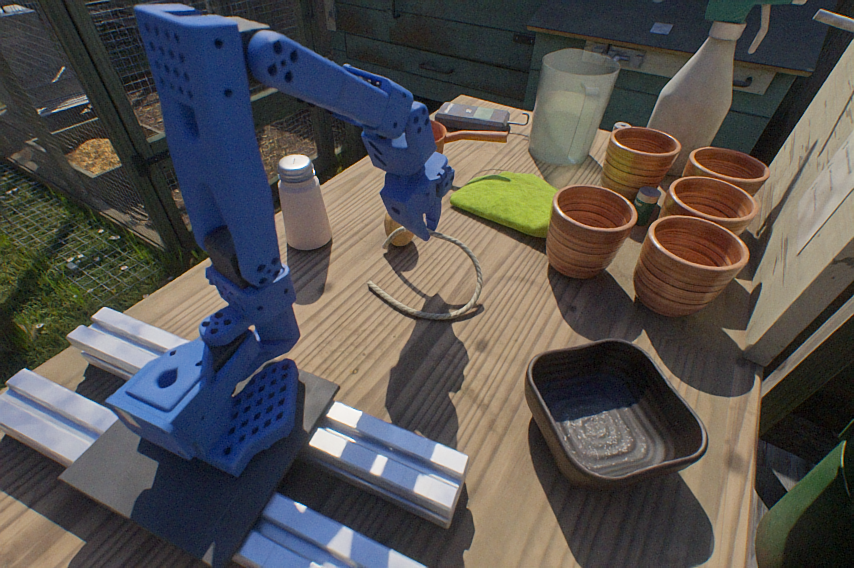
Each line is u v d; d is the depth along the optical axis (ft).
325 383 1.121
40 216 6.573
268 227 0.806
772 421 2.860
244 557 0.857
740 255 1.342
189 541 0.858
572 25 3.554
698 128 2.021
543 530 1.018
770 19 3.207
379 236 1.815
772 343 1.303
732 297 1.585
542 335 1.442
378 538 1.001
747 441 1.186
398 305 1.505
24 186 7.156
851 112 1.449
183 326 1.448
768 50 3.045
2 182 7.202
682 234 1.503
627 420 1.186
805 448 4.084
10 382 1.134
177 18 0.602
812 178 1.519
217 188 0.742
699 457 0.970
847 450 2.463
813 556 2.170
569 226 1.444
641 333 1.455
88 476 0.945
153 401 0.818
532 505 1.057
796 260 1.319
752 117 3.301
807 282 1.175
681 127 2.045
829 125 1.607
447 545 0.992
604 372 1.264
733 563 0.978
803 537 2.244
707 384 1.315
